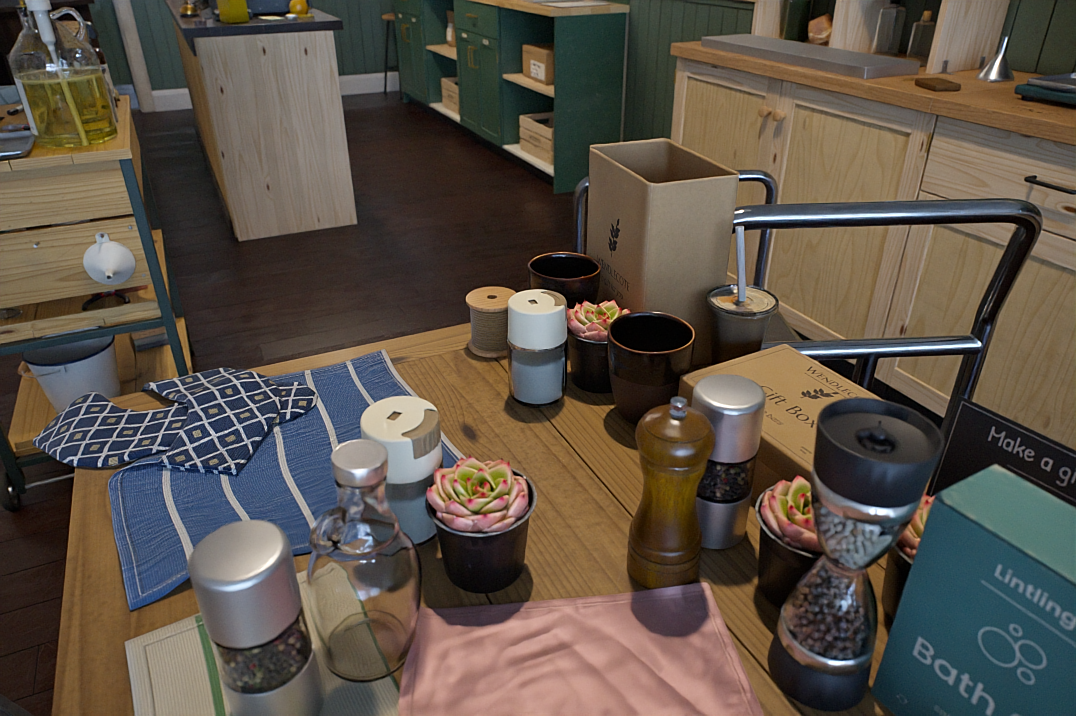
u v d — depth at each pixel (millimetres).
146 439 708
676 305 792
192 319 2835
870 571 570
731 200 752
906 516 398
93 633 524
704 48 2601
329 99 3437
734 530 583
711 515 574
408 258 3347
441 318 2828
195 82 3890
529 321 714
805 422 626
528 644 512
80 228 1694
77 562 583
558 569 574
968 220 974
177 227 3717
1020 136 1701
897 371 2156
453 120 5526
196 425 712
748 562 579
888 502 389
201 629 521
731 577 565
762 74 2345
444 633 520
